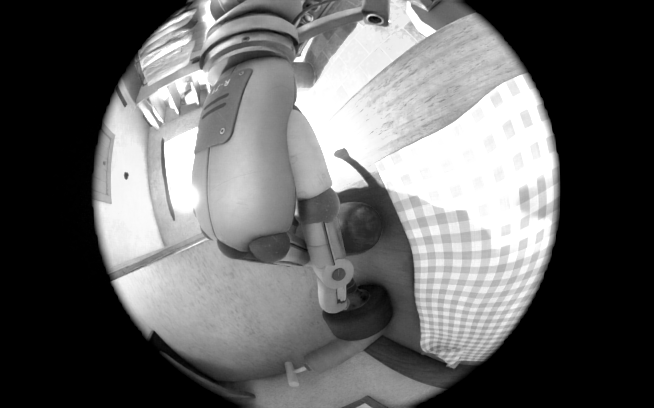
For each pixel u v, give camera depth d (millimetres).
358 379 139
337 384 133
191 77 919
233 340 168
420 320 135
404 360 143
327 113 1496
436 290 110
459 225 83
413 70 71
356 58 910
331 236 70
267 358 183
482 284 61
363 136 139
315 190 64
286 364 161
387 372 135
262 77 50
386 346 214
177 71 661
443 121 73
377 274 198
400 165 115
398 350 184
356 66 956
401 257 148
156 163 1146
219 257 212
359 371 168
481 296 58
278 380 148
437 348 95
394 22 479
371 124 126
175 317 112
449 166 80
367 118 126
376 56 774
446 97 63
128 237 398
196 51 747
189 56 638
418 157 99
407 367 116
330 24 54
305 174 60
